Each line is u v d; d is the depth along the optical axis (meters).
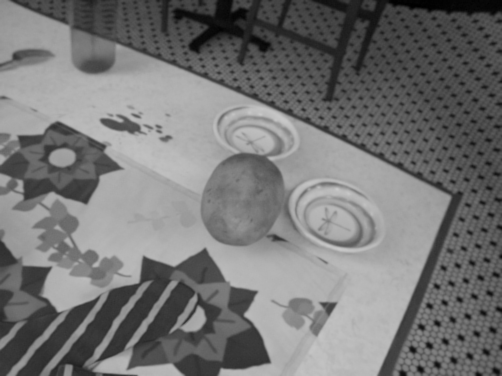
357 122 1.773
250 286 0.393
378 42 2.117
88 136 0.481
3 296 0.375
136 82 0.540
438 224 0.448
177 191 0.447
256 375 0.351
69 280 0.387
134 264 0.399
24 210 0.424
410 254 0.424
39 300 0.375
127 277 0.391
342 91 1.885
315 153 0.490
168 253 0.407
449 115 1.838
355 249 0.391
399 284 0.404
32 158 0.461
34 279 0.385
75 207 0.429
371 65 2.014
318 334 0.372
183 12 2.088
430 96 1.904
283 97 1.824
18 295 0.376
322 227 0.422
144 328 0.361
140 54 0.576
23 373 0.338
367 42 1.879
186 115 0.511
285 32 1.733
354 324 0.380
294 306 0.385
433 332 1.279
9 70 0.545
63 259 0.398
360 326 0.379
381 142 1.717
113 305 0.368
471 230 1.502
